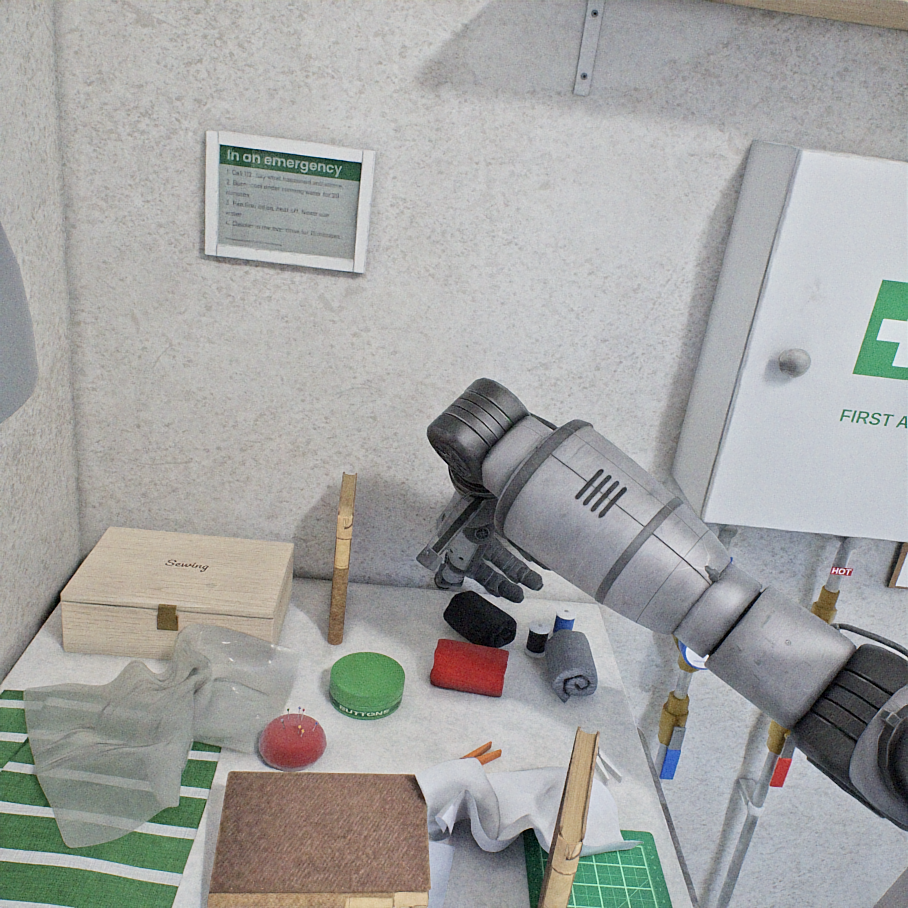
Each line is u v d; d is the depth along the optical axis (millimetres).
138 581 1056
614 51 1004
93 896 751
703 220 1085
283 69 999
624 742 1025
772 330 987
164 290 1095
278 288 1099
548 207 1072
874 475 1066
